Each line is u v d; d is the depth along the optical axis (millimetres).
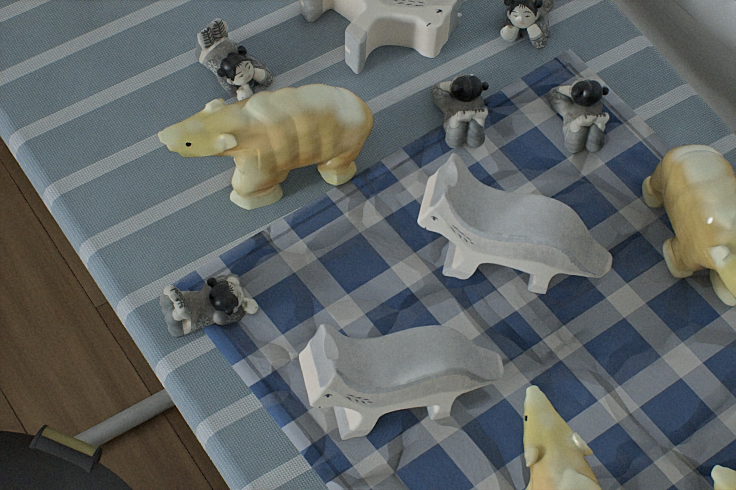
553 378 934
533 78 1047
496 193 934
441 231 929
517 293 962
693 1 1094
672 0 1114
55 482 1583
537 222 921
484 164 1010
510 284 965
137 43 1049
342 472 898
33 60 1039
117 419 1858
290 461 900
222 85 1024
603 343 947
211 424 911
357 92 1036
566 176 1008
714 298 966
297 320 947
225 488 1846
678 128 1031
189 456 1865
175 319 922
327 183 998
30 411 1887
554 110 1034
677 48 1135
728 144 1026
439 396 890
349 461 901
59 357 1925
